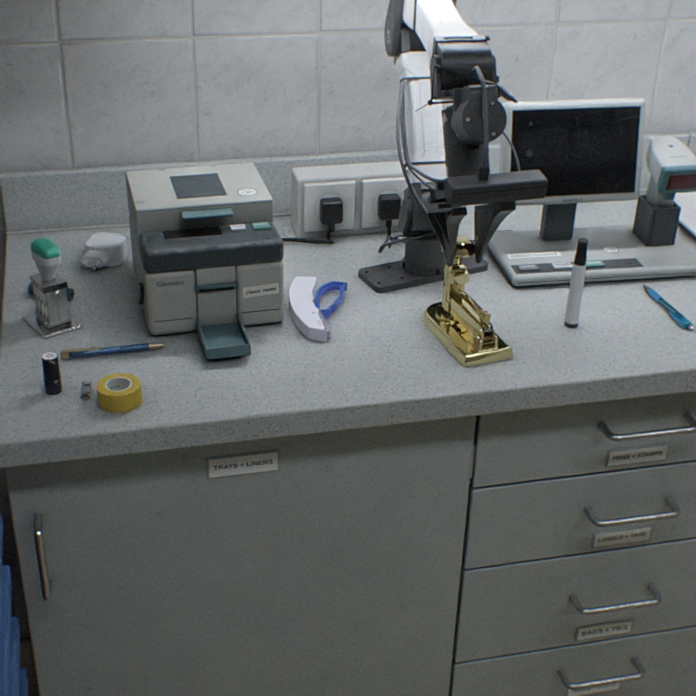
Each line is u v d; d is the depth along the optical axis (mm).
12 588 2226
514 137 1690
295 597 1615
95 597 1532
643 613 1801
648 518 1640
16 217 1826
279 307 1578
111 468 1434
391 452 1524
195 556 1536
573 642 1798
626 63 1962
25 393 1427
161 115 1821
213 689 1669
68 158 1822
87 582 1517
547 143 1702
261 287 1554
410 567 1637
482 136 1384
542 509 1639
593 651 1820
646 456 1631
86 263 1714
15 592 2233
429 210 1511
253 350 1533
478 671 1781
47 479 1421
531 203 1729
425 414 1454
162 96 1806
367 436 1501
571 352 1550
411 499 1573
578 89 1966
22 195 1810
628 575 1750
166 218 1548
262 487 1504
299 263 1769
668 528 1718
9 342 1536
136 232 1565
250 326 1591
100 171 1820
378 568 1624
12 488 1416
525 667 1802
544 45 1911
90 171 1817
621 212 1975
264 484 1502
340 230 1855
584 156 1719
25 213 1826
